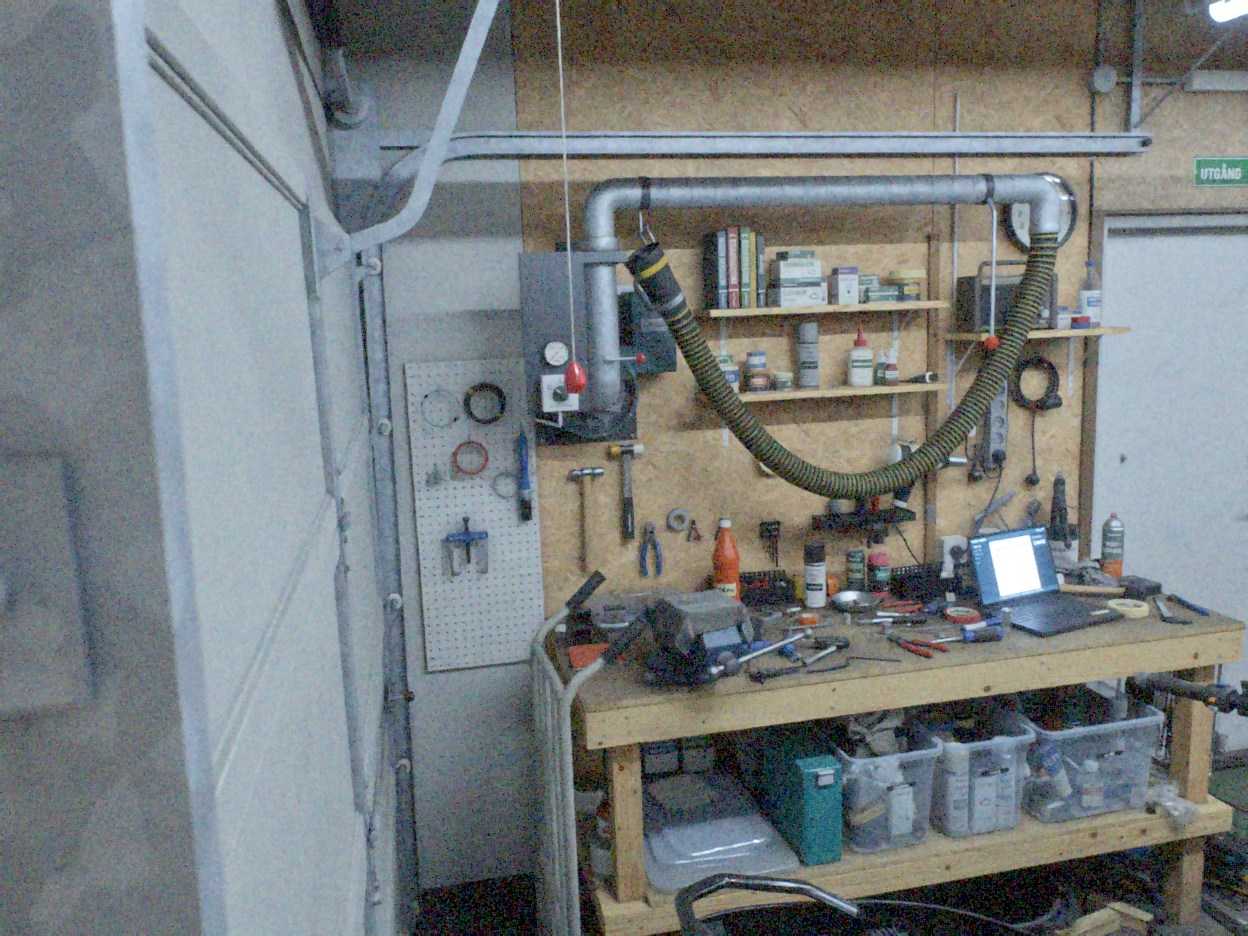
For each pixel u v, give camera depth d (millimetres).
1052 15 3001
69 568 191
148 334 194
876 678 2425
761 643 2555
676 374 2907
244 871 591
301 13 2025
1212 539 3589
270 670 742
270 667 743
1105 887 3019
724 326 2914
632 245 2819
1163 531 3536
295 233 1288
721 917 1774
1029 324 2786
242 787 604
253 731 654
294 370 1154
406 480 2777
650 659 2425
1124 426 3432
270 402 938
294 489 1065
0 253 184
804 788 2471
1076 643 2545
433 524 2793
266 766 693
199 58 656
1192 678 2706
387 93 2612
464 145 2636
